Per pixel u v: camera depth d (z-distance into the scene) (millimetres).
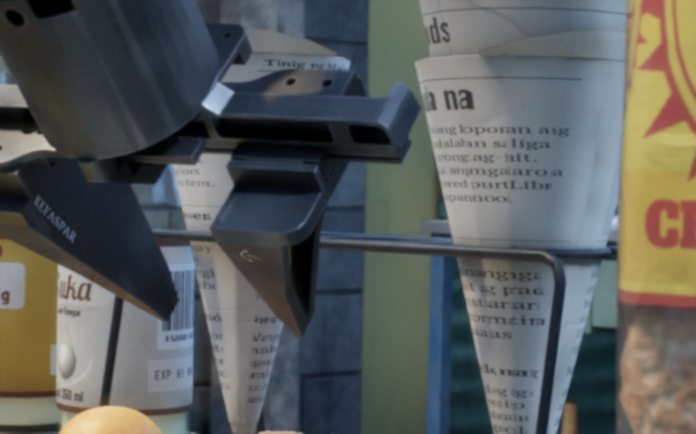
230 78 670
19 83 494
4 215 535
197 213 691
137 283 576
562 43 557
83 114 488
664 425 343
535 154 566
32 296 828
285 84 515
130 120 490
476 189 576
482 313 588
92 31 470
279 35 667
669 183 336
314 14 4186
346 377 4289
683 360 339
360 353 4318
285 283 525
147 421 624
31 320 828
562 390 591
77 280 778
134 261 575
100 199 562
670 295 337
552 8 560
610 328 2855
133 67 481
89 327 775
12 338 826
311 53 675
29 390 828
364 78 4304
